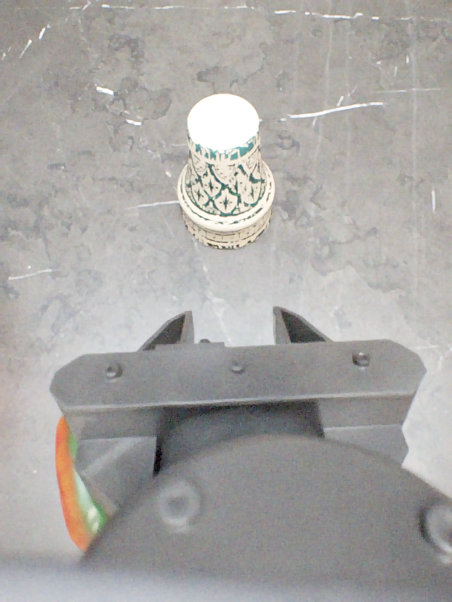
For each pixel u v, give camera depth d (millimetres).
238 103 280
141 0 472
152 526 54
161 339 189
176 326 197
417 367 127
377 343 135
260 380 126
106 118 417
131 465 141
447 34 444
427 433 312
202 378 127
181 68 437
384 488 58
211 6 466
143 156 401
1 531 297
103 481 138
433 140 400
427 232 368
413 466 305
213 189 304
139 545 52
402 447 142
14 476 309
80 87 431
